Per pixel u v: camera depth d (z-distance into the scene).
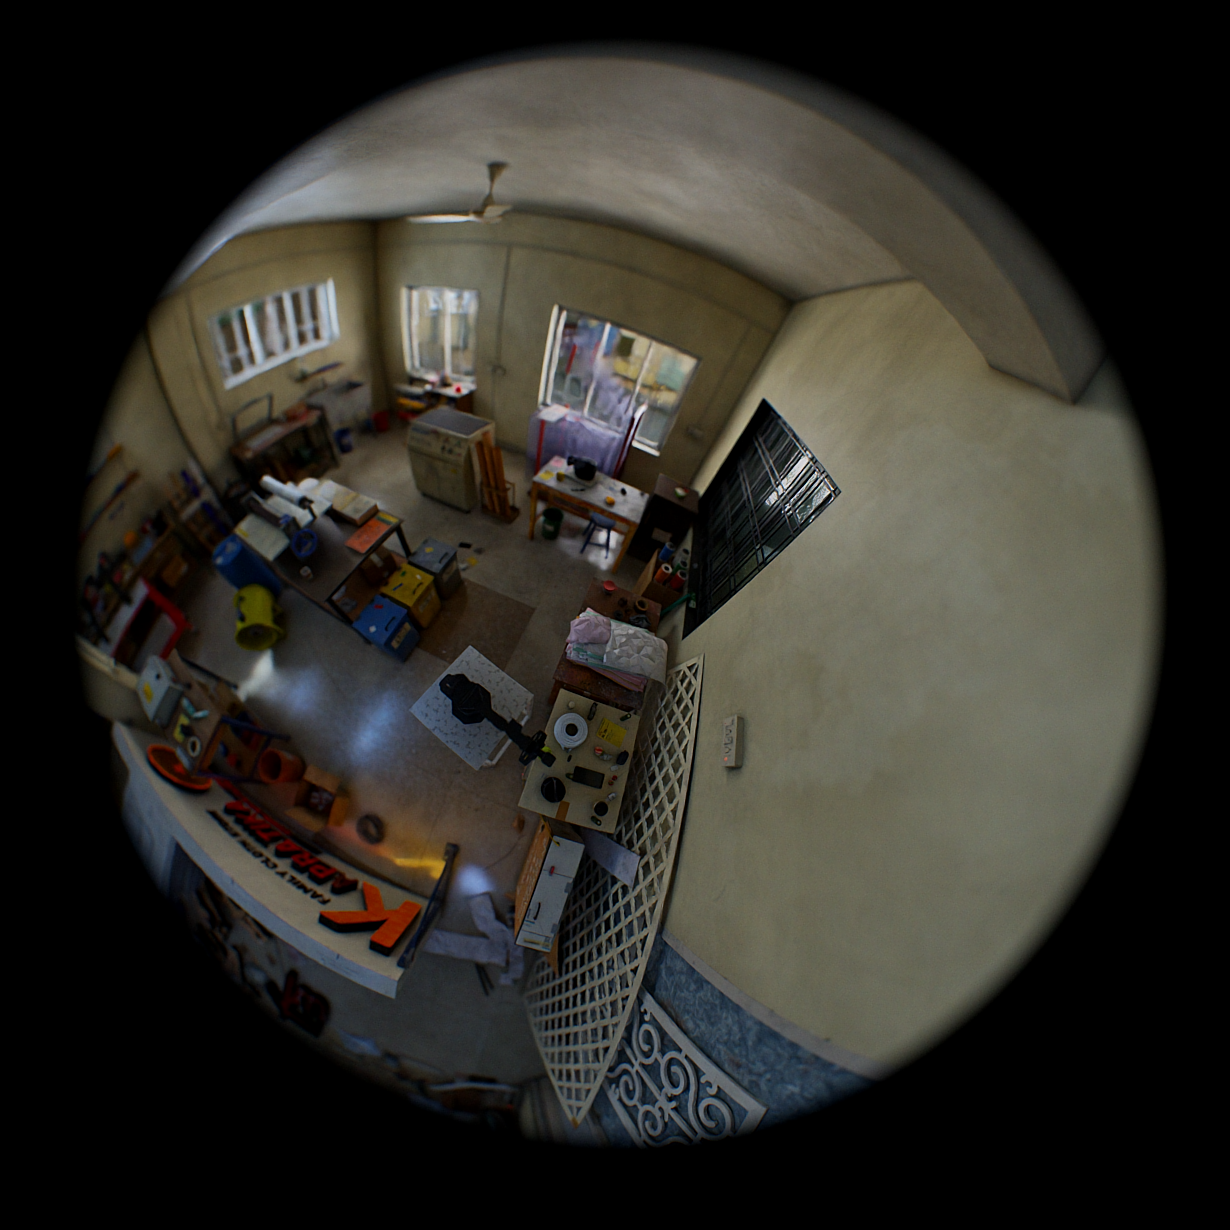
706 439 3.090
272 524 1.166
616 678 1.488
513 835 1.470
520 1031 0.596
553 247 1.757
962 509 0.378
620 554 2.813
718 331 2.159
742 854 0.617
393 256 1.680
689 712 1.293
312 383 2.028
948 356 0.382
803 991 0.210
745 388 2.519
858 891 0.292
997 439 0.279
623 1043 0.339
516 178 0.753
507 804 1.576
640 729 1.892
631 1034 0.384
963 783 0.234
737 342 2.188
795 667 0.790
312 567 1.306
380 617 1.570
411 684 1.788
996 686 0.242
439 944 0.874
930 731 0.338
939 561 0.424
